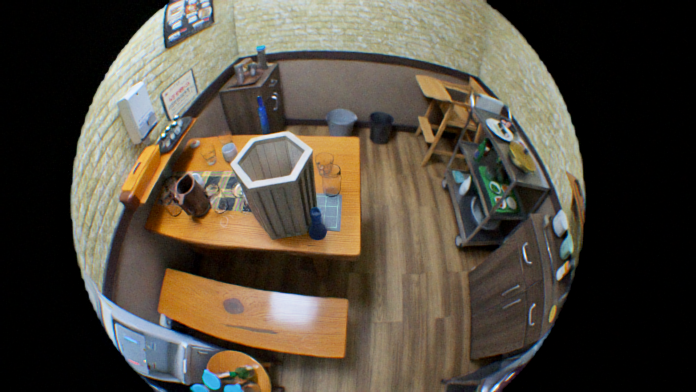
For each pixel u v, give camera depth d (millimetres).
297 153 783
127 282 749
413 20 1401
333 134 2273
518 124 1213
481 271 1245
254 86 1563
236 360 831
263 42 1710
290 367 1164
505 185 1310
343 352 898
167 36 727
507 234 1435
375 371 1140
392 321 1346
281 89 2162
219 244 886
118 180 726
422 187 2001
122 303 655
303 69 1968
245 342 911
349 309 1408
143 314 820
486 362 1021
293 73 2007
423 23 1401
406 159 2209
